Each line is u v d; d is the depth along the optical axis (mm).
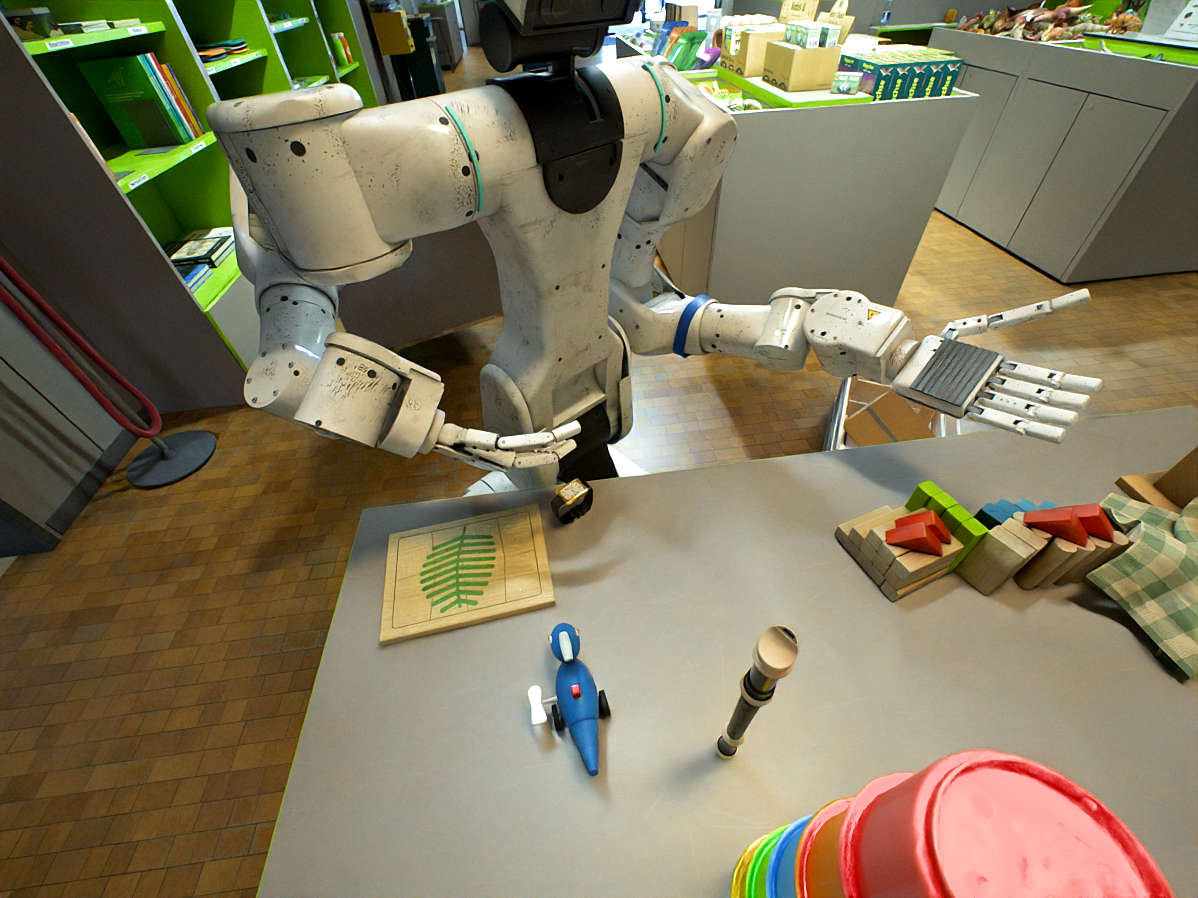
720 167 648
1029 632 525
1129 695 476
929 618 541
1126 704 471
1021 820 151
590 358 697
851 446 1724
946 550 533
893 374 596
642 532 640
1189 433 720
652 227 713
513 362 666
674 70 606
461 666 527
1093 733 455
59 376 1673
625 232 735
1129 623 526
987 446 720
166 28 1822
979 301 2407
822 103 1607
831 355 632
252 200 447
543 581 582
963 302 2407
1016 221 2673
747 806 429
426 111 392
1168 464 680
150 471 1786
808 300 671
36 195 1463
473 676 519
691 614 558
